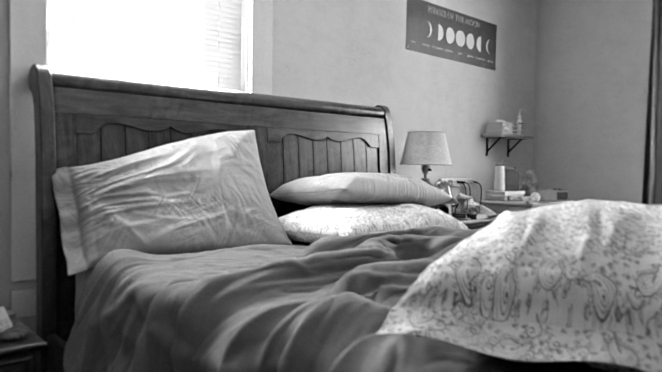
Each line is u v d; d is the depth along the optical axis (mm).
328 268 1325
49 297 1815
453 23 3440
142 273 1453
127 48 2149
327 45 2783
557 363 828
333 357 862
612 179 3724
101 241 1705
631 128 3633
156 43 2226
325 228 1940
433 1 3310
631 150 3634
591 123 3822
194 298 1140
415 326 757
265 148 2371
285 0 2605
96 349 1433
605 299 709
